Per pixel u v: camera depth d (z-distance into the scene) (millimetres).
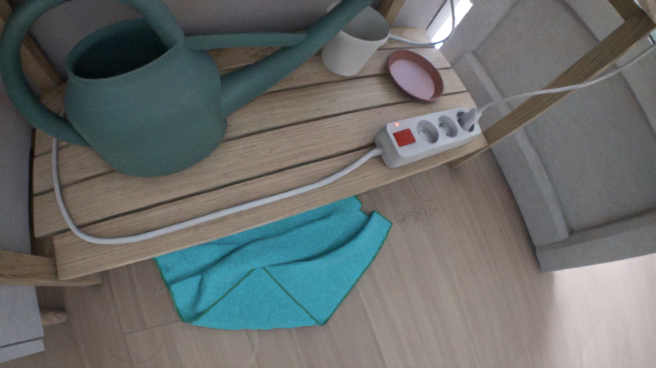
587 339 448
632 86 242
